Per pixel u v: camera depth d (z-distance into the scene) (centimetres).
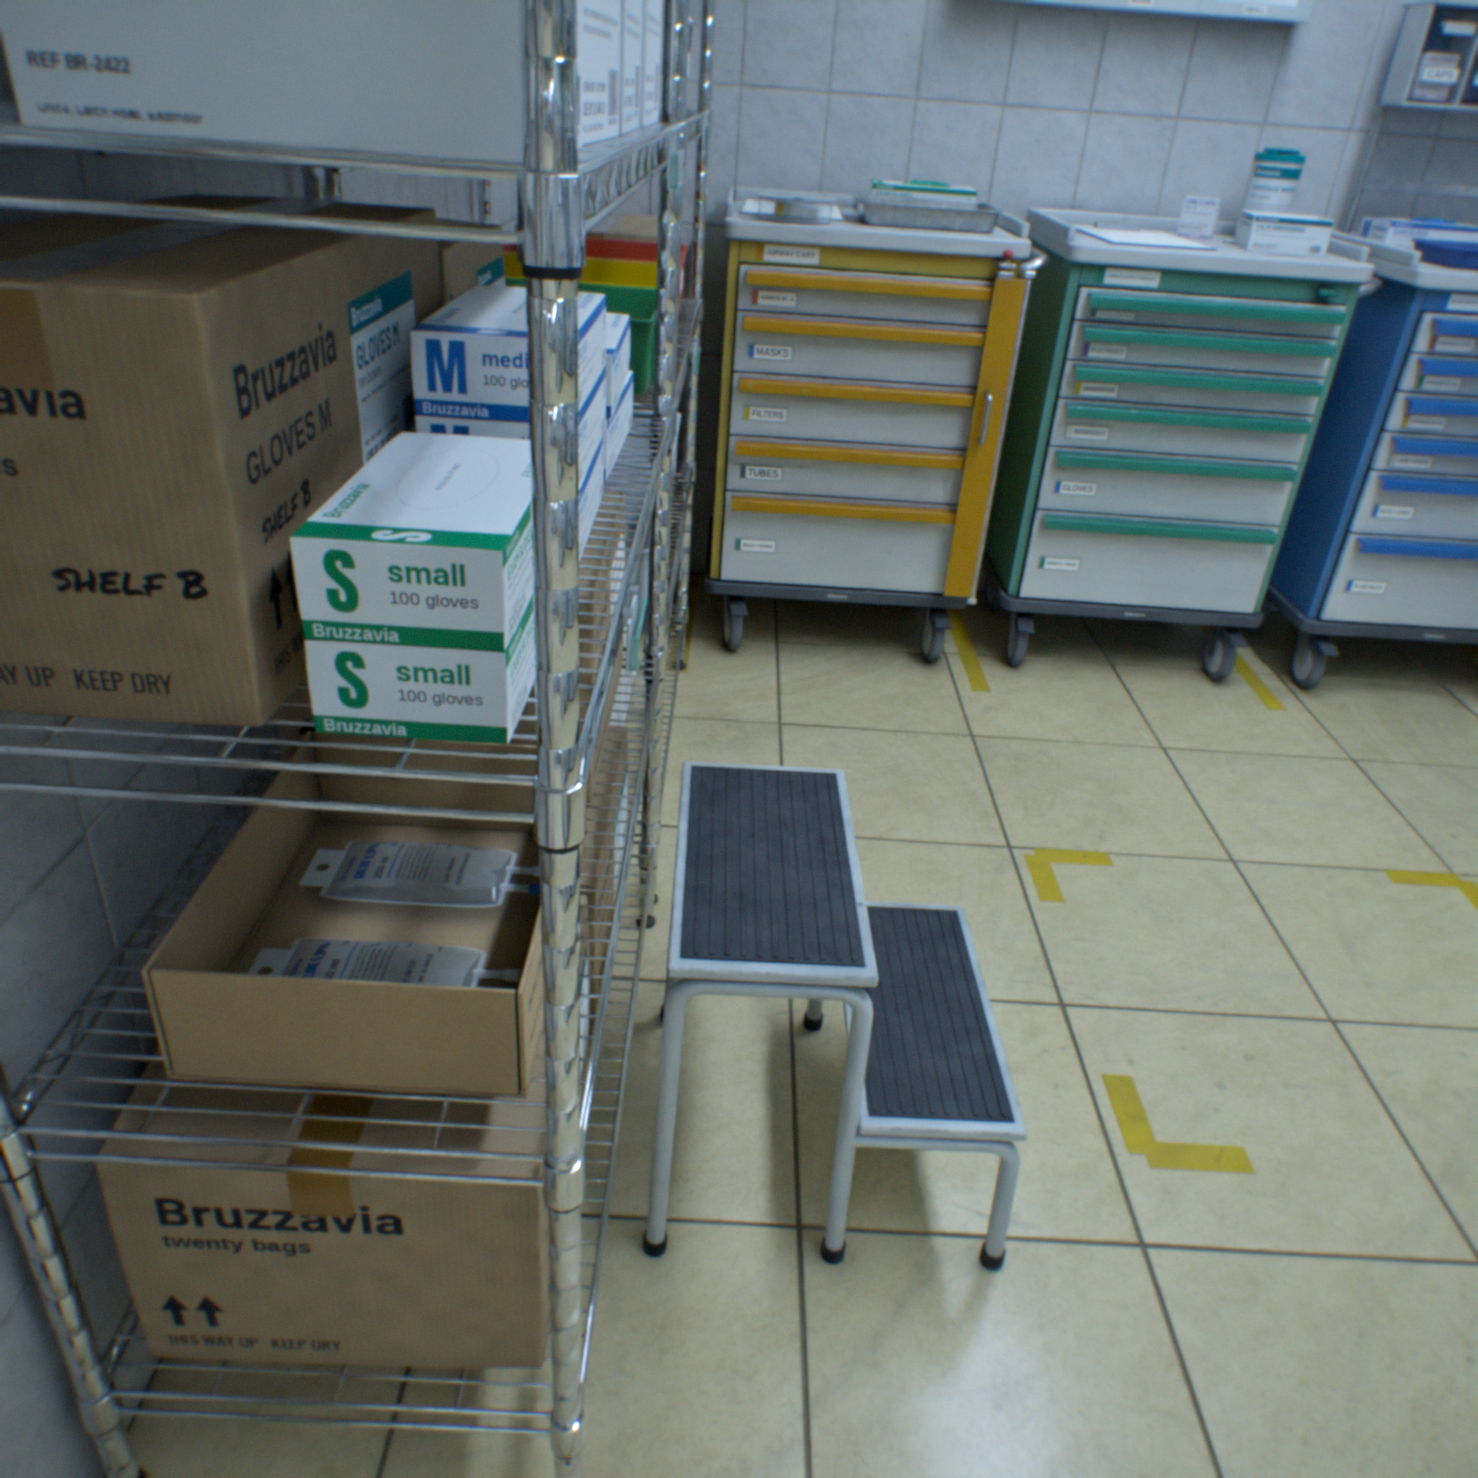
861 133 267.8
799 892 124.1
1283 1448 119.0
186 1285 98.5
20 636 68.8
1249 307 233.5
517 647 72.5
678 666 233.8
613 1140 128.2
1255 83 261.7
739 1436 116.5
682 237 279.3
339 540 65.9
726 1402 119.4
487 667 69.6
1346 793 237.9
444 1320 101.0
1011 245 230.6
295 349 72.8
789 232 229.6
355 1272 97.6
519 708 74.7
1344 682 285.9
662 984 174.1
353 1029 86.6
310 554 66.2
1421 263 242.7
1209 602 268.6
